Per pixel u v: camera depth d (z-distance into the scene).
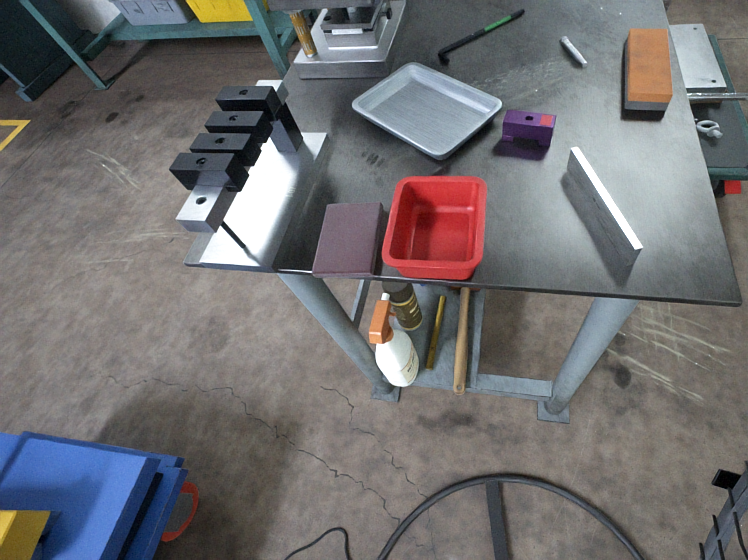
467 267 0.383
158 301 1.382
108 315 1.375
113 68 2.253
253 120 0.432
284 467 1.057
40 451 0.844
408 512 0.972
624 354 1.111
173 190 1.668
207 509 1.025
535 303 1.220
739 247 1.242
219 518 1.011
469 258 0.434
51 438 0.989
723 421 0.998
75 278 1.478
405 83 0.610
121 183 1.729
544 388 0.932
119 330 1.338
